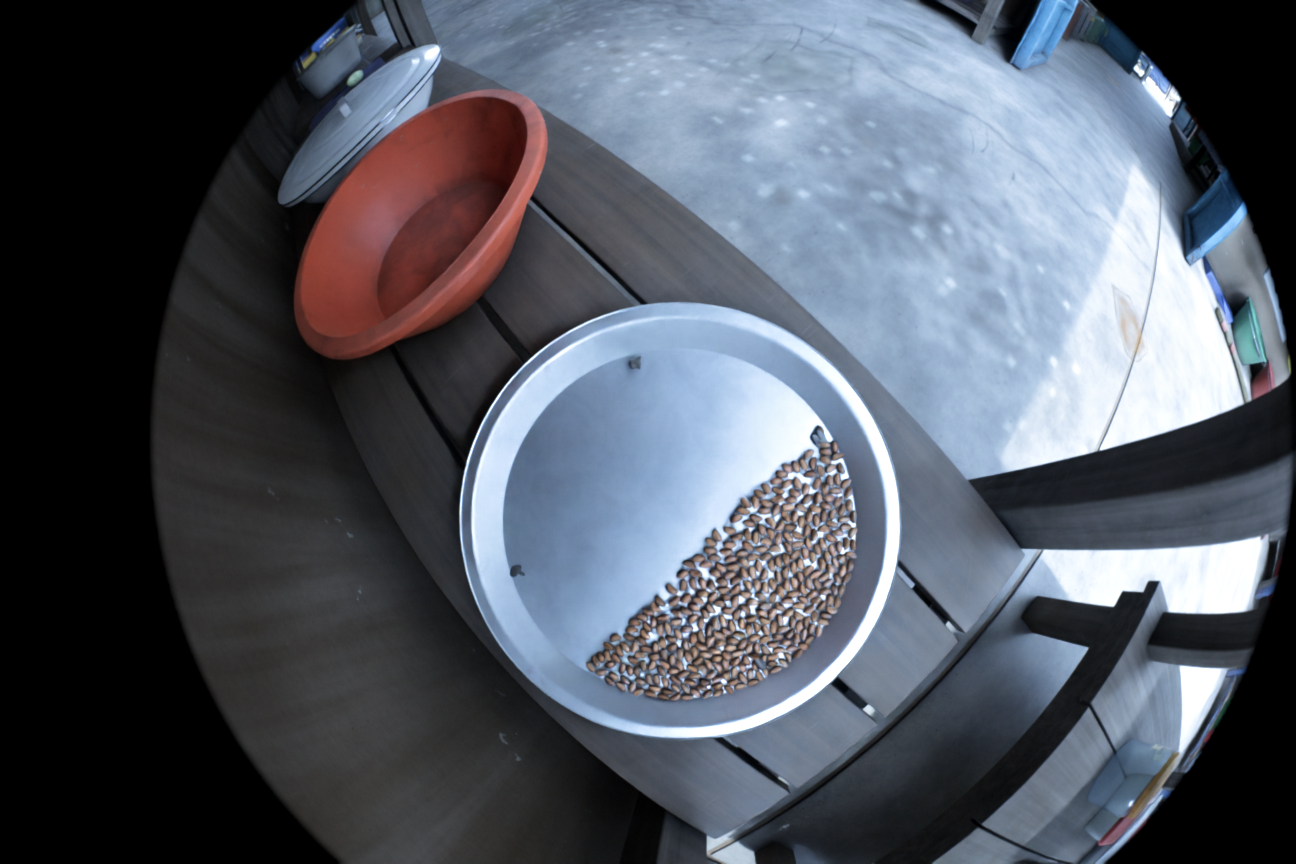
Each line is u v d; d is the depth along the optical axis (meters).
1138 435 0.624
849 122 0.705
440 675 0.400
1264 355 0.484
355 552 0.413
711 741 0.358
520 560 0.378
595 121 0.694
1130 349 0.653
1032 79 0.818
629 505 0.389
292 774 0.084
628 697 0.356
